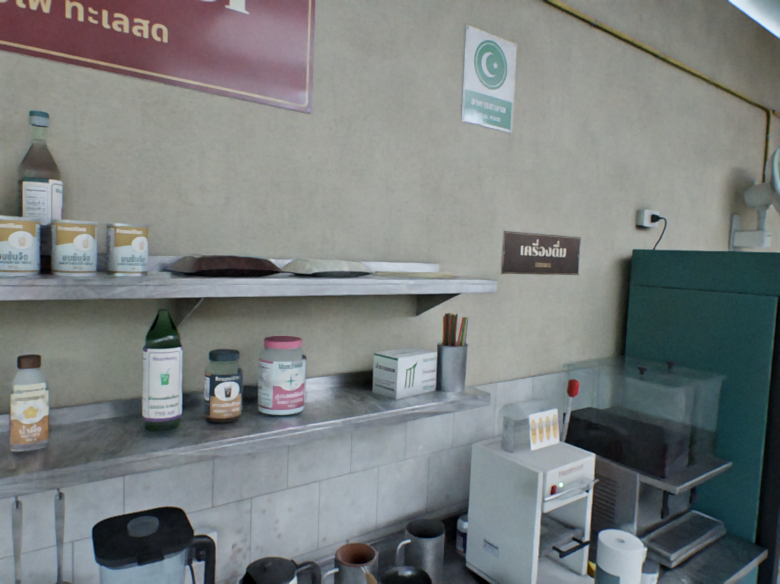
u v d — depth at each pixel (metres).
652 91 2.351
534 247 1.957
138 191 1.166
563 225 2.052
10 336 1.050
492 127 1.782
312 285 1.150
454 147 1.694
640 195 2.358
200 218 1.249
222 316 1.298
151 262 1.186
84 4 1.076
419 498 1.719
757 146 3.053
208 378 1.150
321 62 1.399
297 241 1.399
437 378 1.526
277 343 1.217
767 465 1.855
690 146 2.590
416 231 1.631
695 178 2.645
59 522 1.052
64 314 1.101
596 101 2.115
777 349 1.830
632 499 1.768
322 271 1.221
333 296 1.477
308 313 1.435
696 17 2.530
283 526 1.436
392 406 1.340
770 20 3.128
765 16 3.081
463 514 1.752
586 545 1.498
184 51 1.196
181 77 1.196
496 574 1.536
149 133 1.169
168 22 1.171
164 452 0.994
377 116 1.515
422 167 1.625
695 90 2.577
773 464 1.831
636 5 2.228
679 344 2.085
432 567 1.484
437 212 1.674
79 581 1.152
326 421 1.202
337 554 1.372
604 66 2.129
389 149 1.548
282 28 1.326
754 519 1.878
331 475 1.514
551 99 1.953
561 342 2.103
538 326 2.011
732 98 2.819
